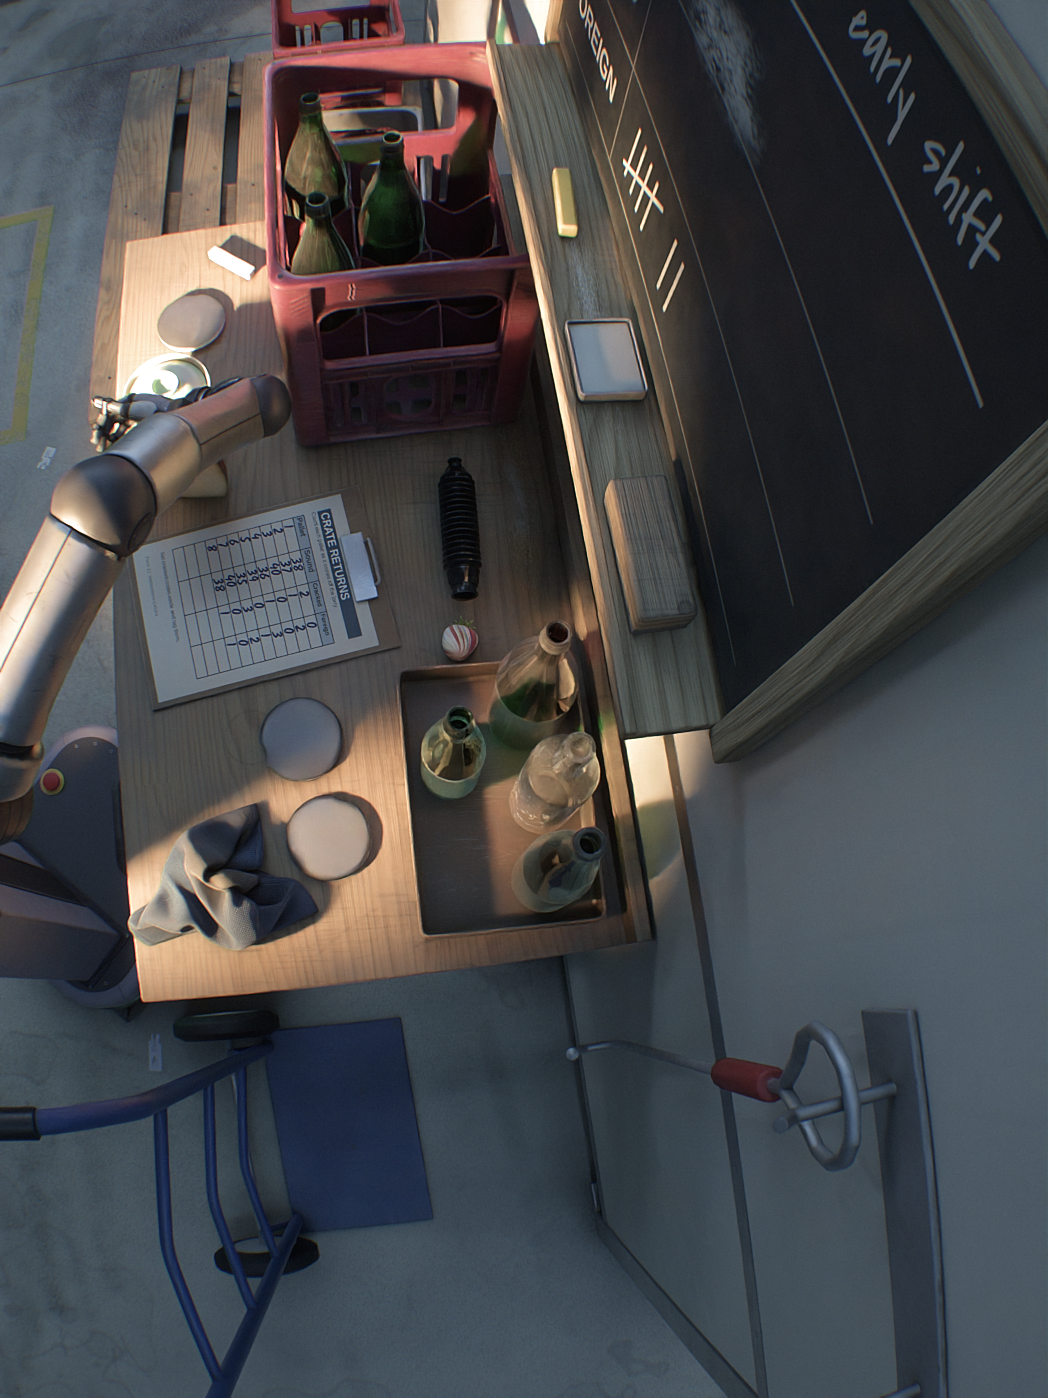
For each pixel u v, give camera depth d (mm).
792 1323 765
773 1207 811
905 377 453
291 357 1108
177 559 1262
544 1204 1838
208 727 1215
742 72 553
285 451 1319
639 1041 1299
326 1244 1772
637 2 708
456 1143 1855
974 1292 465
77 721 1988
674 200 726
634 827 1207
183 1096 1050
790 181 528
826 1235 689
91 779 1721
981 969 473
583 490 832
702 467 767
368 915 1178
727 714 763
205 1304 1706
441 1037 1908
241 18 2579
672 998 1108
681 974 1062
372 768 1224
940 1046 517
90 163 2372
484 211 1320
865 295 474
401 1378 1706
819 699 630
